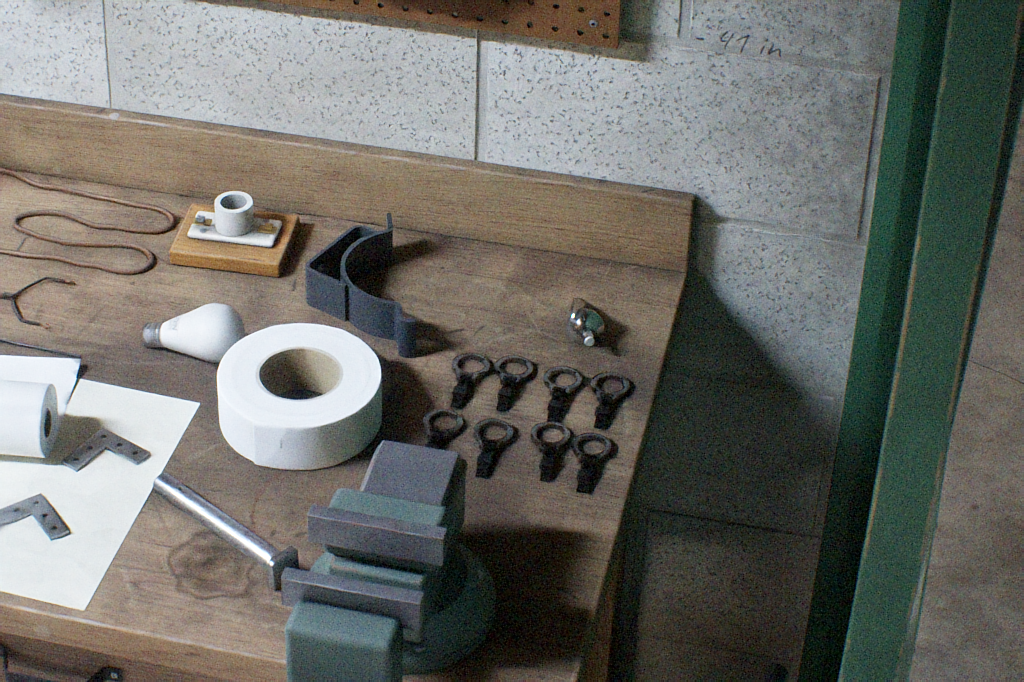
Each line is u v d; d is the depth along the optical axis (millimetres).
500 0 2279
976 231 1314
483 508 2137
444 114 2408
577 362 2306
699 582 2704
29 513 2122
